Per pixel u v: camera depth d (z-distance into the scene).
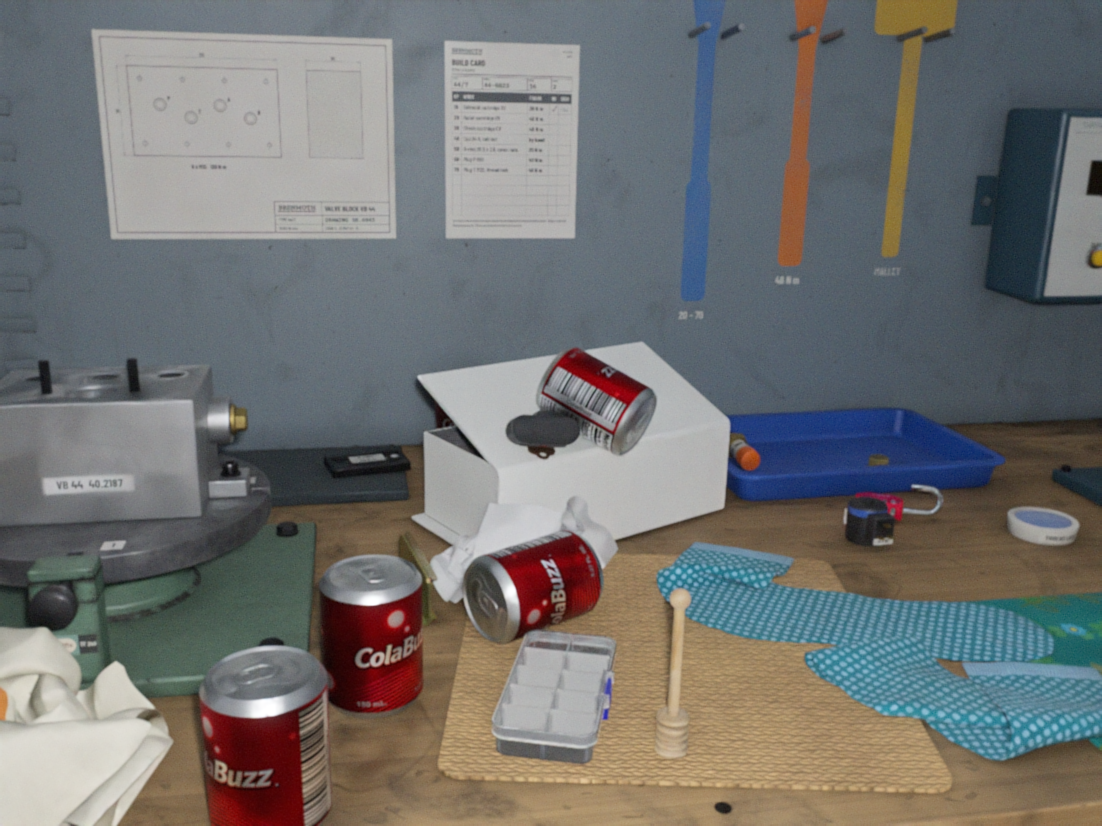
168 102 1.089
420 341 1.208
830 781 0.627
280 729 0.543
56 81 1.064
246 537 0.781
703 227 1.233
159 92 1.084
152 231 1.121
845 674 0.737
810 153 1.232
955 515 1.061
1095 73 1.271
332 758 0.644
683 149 1.203
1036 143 1.206
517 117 1.158
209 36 1.079
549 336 1.235
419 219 1.170
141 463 0.753
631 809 0.603
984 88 1.250
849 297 1.292
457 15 1.118
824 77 1.210
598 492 0.946
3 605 0.798
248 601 0.813
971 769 0.647
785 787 0.624
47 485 0.745
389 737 0.667
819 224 1.259
